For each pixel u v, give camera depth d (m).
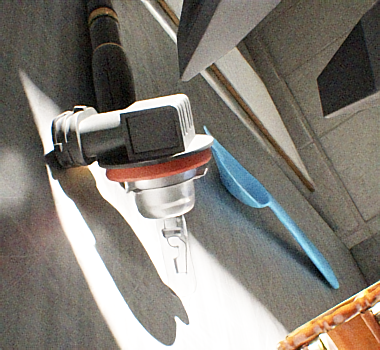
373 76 0.138
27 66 0.203
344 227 0.634
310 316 0.320
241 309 0.239
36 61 0.212
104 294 0.159
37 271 0.140
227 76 0.542
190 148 0.174
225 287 0.238
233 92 0.537
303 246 0.370
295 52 0.890
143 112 0.170
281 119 0.762
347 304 0.261
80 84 0.235
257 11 0.107
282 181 0.497
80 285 0.152
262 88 0.731
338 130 0.731
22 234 0.144
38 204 0.157
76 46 0.257
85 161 0.177
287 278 0.327
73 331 0.138
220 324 0.212
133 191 0.176
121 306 0.162
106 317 0.153
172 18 0.499
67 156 0.175
